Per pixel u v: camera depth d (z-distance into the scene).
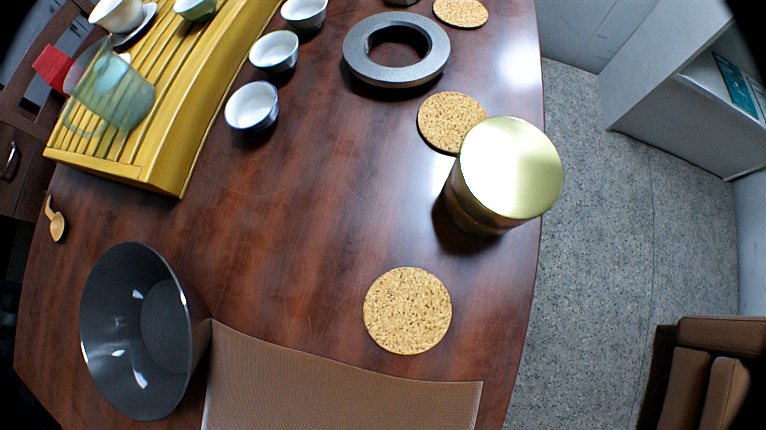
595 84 1.102
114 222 0.286
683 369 0.594
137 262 0.225
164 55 0.278
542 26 0.987
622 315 0.850
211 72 0.274
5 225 0.742
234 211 0.276
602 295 0.878
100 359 0.189
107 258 0.204
